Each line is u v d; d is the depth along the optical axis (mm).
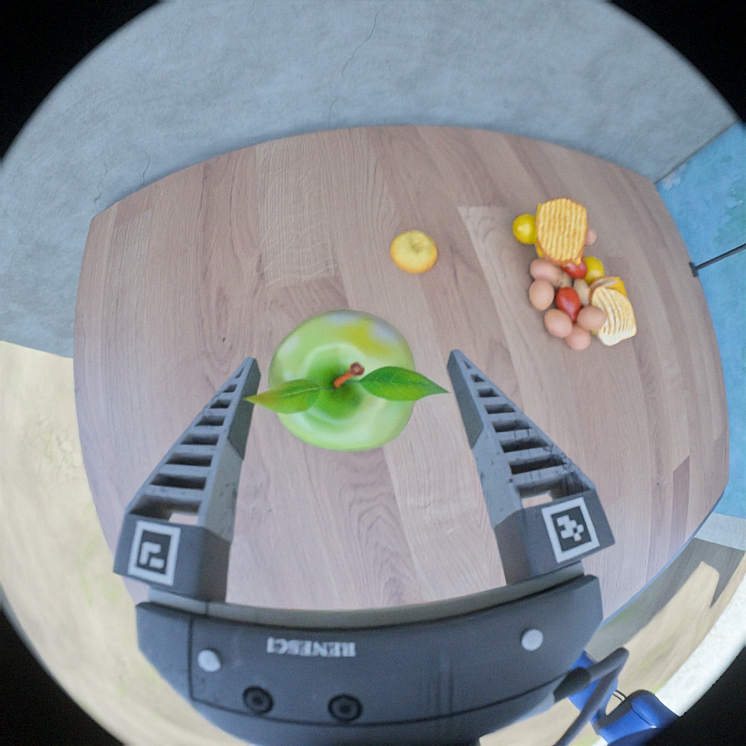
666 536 469
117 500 340
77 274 535
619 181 577
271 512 379
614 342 429
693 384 528
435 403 424
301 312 414
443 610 62
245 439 108
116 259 379
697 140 375
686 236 720
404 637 51
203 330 393
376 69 351
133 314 378
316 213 434
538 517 74
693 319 559
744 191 315
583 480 83
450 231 459
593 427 457
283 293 414
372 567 388
